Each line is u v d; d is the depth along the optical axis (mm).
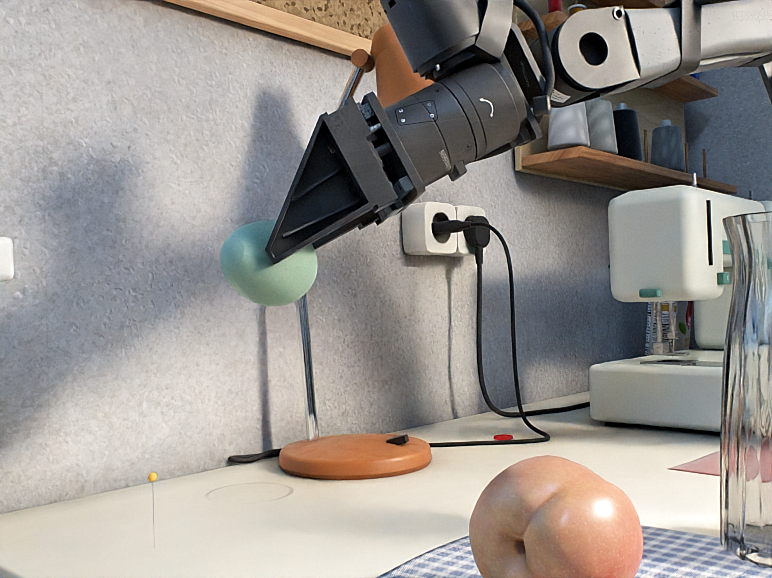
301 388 840
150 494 655
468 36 518
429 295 1004
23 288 628
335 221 498
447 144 521
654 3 1338
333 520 559
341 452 712
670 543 484
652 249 885
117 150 692
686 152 1457
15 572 468
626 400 903
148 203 713
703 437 841
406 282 972
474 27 520
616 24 557
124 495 654
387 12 537
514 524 360
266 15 795
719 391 830
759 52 608
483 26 522
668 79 601
